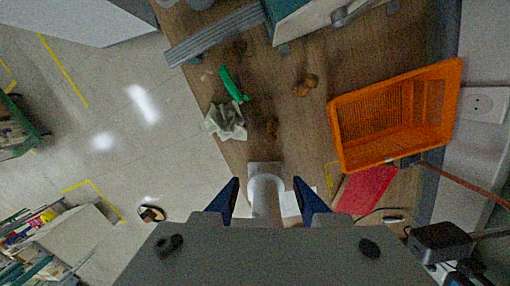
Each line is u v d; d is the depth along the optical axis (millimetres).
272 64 377
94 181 1865
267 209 319
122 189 1860
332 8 231
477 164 296
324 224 62
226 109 419
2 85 1387
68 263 1450
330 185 512
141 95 1303
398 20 305
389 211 541
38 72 1289
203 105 438
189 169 1594
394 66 345
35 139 1397
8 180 2141
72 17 647
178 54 309
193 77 407
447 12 270
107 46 1033
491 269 345
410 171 462
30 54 1218
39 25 641
